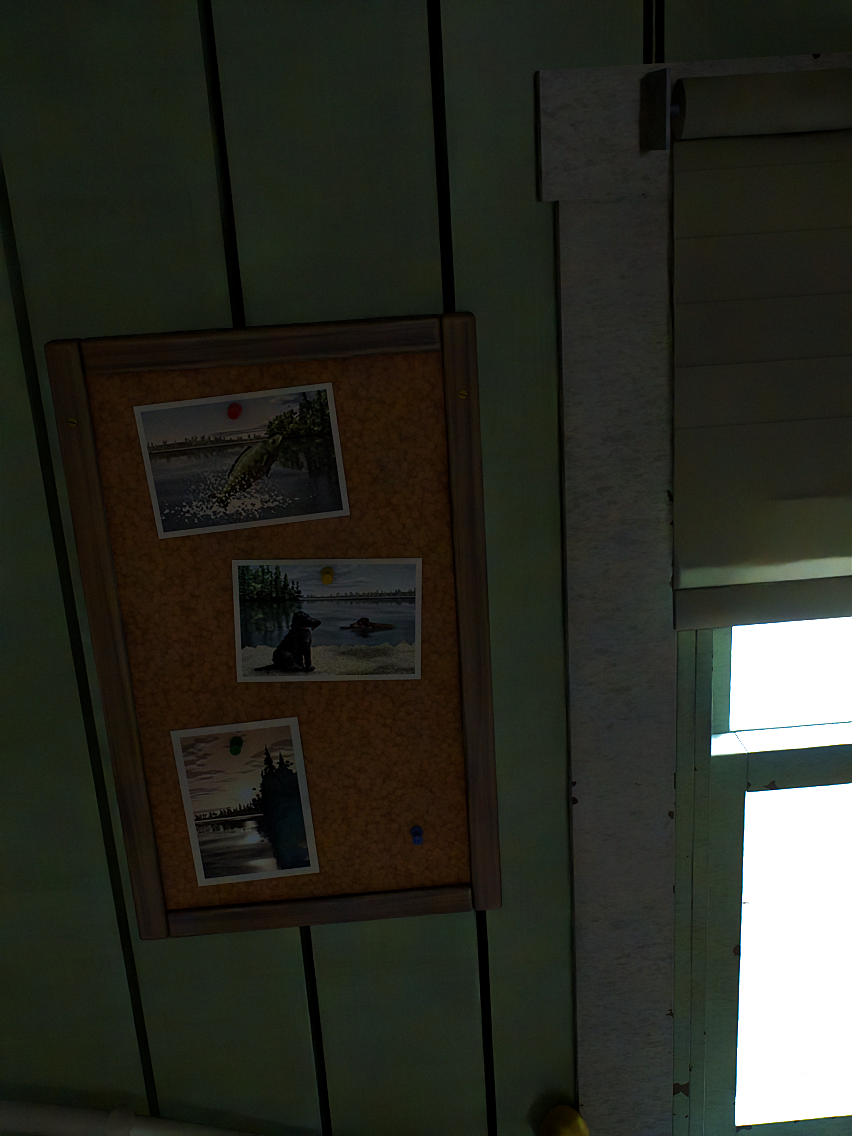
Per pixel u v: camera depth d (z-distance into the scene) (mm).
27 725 846
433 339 756
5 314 755
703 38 728
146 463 775
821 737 927
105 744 854
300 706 838
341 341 753
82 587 815
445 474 791
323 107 728
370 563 807
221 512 789
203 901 884
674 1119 996
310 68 720
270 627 817
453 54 723
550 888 917
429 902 890
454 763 860
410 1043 955
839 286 755
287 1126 973
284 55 717
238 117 726
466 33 719
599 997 934
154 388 761
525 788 887
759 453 782
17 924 897
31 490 792
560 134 727
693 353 761
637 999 937
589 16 721
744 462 783
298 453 779
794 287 754
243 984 927
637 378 779
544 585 837
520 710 867
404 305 769
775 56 721
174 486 781
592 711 854
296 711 839
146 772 847
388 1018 946
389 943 924
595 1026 943
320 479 786
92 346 744
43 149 725
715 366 763
